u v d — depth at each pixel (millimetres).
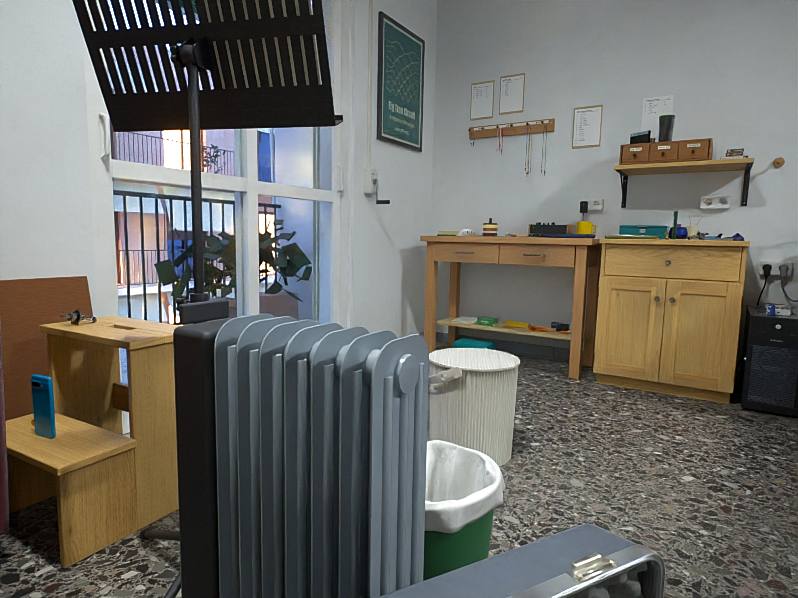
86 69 1625
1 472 1115
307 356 671
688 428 2028
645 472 1633
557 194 3100
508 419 1644
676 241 2346
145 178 1827
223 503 742
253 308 2301
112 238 1744
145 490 1269
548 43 3050
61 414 1417
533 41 3096
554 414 2158
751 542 1263
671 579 1118
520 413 2161
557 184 3095
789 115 2479
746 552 1221
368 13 2794
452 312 3444
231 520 756
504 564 482
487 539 913
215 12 893
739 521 1357
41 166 1523
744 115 2573
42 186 1529
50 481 1405
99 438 1223
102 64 981
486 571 471
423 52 3270
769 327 2173
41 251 1540
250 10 879
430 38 3375
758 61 2524
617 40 2850
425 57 3340
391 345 592
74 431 1263
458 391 1600
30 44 1475
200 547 776
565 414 2160
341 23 2723
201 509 766
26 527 1265
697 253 2332
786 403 2171
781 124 2498
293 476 666
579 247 2640
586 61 2946
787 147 2494
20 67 1459
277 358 679
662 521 1348
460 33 3341
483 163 3336
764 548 1239
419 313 3545
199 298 939
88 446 1177
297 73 914
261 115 964
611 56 2874
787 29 2455
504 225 3297
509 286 3316
